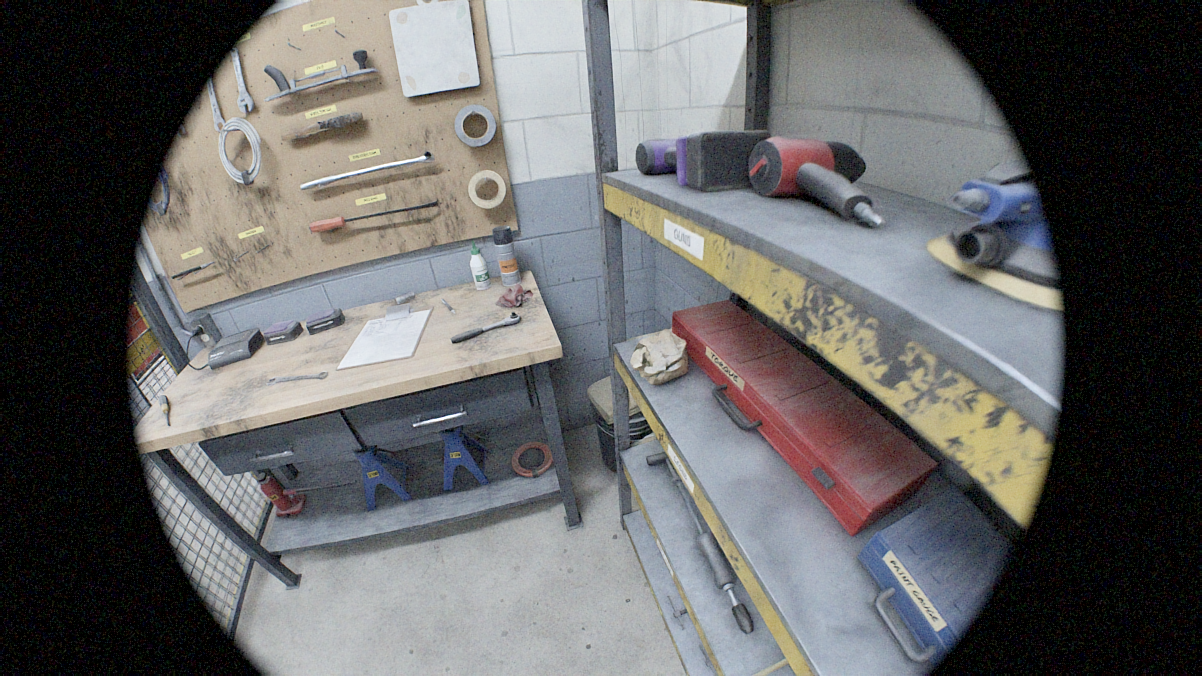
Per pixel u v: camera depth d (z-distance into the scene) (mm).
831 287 244
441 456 1532
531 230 1310
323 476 1445
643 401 766
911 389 196
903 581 336
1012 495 134
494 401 994
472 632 1091
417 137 1023
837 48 499
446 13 842
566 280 1453
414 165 1063
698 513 921
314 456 909
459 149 1081
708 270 407
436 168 1089
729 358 696
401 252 1188
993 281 201
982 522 349
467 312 1116
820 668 316
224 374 928
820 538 451
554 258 1391
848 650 324
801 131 647
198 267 927
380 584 1228
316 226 1011
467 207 1182
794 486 528
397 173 1059
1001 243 187
